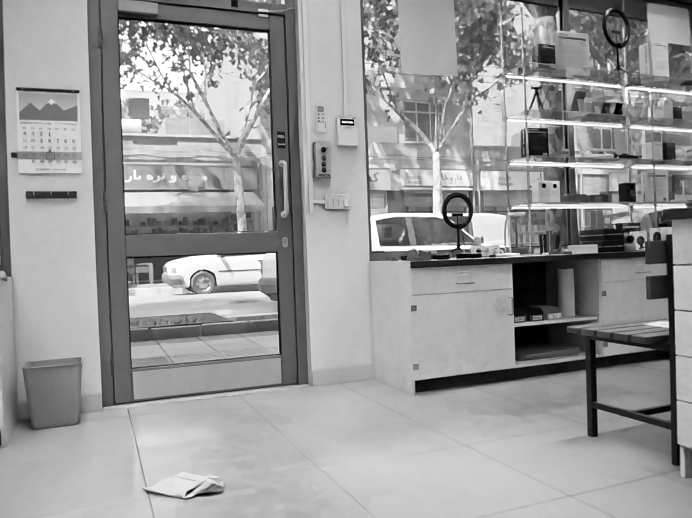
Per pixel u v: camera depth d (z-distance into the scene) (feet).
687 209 6.376
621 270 12.946
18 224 10.323
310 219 12.223
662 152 15.220
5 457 8.305
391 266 11.782
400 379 11.608
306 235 12.195
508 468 7.249
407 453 7.946
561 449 7.844
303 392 11.728
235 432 9.174
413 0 13.435
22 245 10.344
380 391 11.569
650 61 14.659
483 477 6.998
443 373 11.354
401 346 11.519
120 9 11.038
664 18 16.193
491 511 6.078
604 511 5.954
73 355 10.630
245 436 8.964
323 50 12.336
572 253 12.860
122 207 11.176
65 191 10.557
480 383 11.887
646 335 7.197
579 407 9.855
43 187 10.466
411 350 11.177
